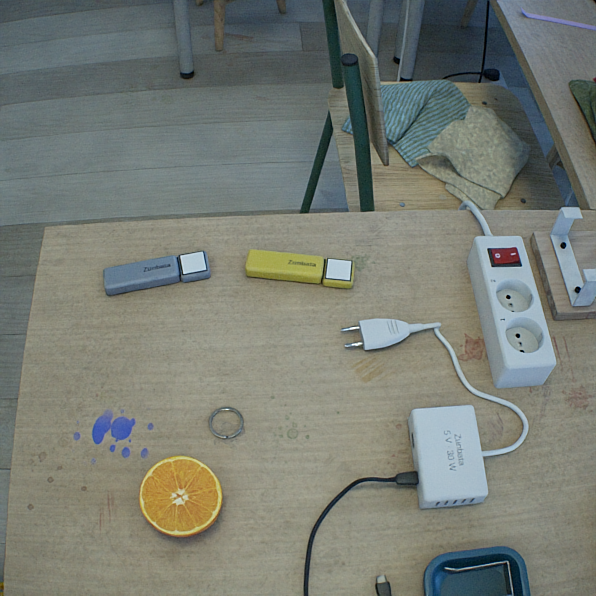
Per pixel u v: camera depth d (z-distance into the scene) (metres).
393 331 0.704
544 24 1.047
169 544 0.597
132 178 1.825
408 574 0.587
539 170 1.263
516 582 0.572
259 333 0.717
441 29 2.240
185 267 0.743
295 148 1.895
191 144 1.896
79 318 0.721
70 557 0.584
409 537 0.606
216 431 0.658
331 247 0.778
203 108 1.979
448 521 0.615
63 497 0.615
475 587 0.576
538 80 0.960
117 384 0.681
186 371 0.691
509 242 0.736
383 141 0.968
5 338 1.552
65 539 0.593
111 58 2.113
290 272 0.740
